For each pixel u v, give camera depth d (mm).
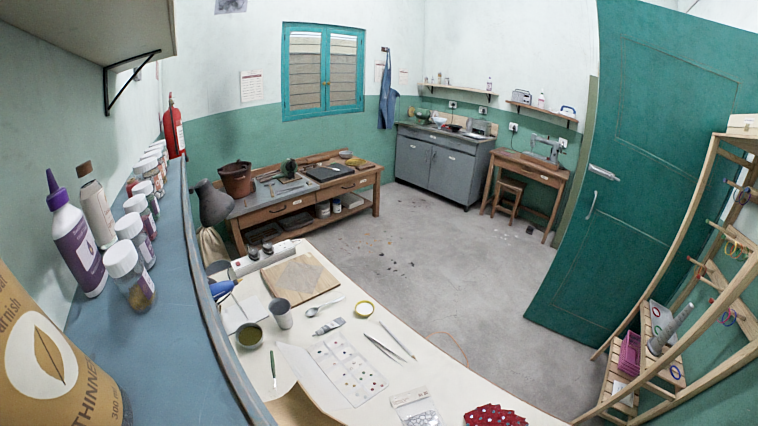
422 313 1540
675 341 323
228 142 1850
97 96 194
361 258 2048
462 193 2714
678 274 498
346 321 634
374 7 2196
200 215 549
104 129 244
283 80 1995
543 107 2030
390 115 2902
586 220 977
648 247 677
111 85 257
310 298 691
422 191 3264
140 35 174
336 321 626
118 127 332
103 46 129
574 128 1896
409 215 2698
